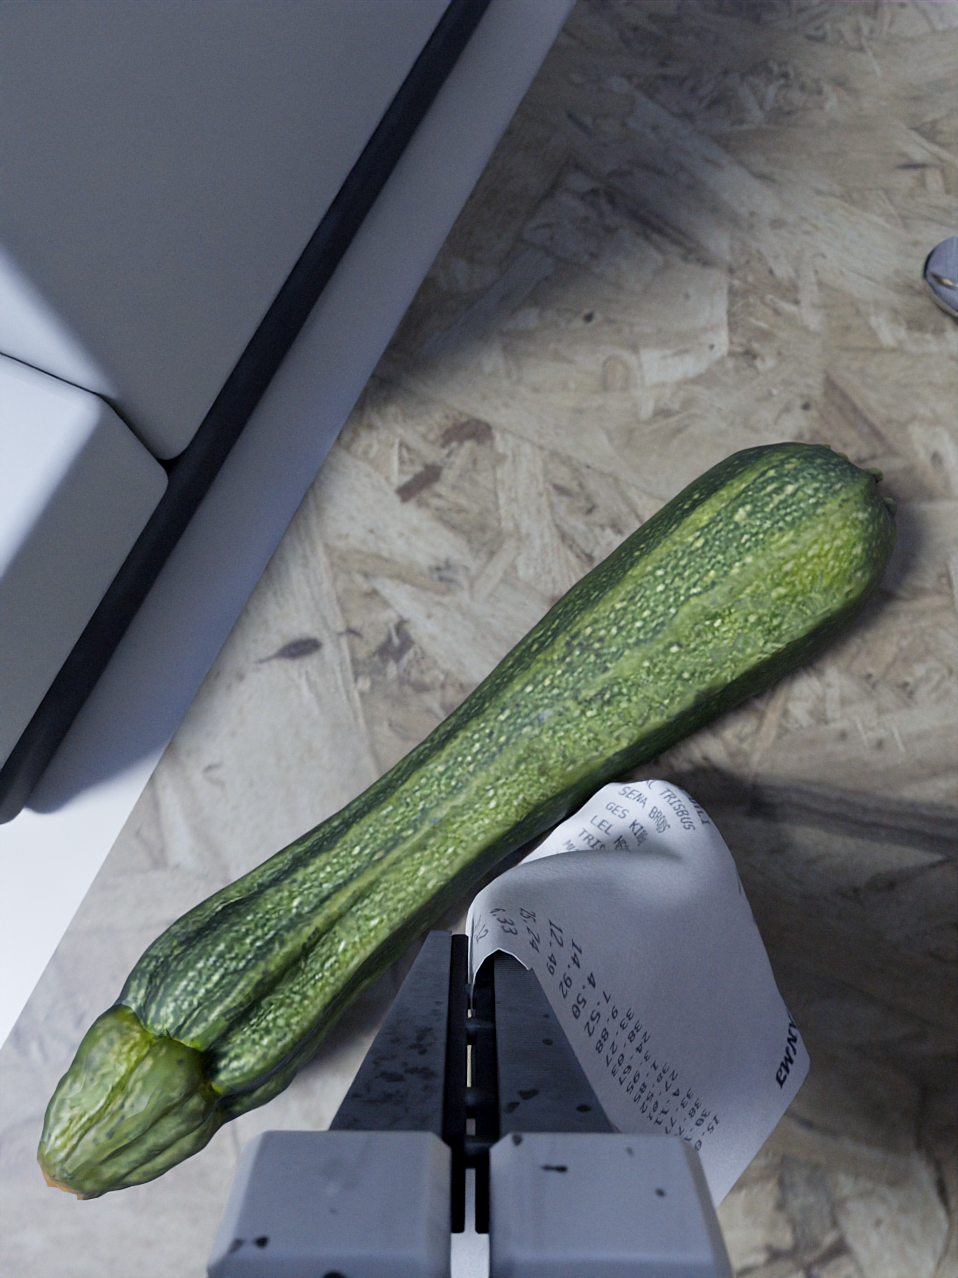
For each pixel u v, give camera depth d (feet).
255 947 0.420
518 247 0.636
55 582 0.457
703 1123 0.440
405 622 0.566
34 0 0.303
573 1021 0.323
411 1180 0.187
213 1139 0.492
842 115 0.659
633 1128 0.391
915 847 0.524
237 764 0.545
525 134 0.661
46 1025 0.509
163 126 0.389
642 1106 0.392
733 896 0.433
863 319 0.615
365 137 0.572
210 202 0.445
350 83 0.525
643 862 0.396
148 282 0.425
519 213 0.643
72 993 0.513
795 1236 0.474
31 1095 0.500
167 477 0.537
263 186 0.484
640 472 0.589
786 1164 0.483
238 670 0.560
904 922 0.513
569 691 0.447
